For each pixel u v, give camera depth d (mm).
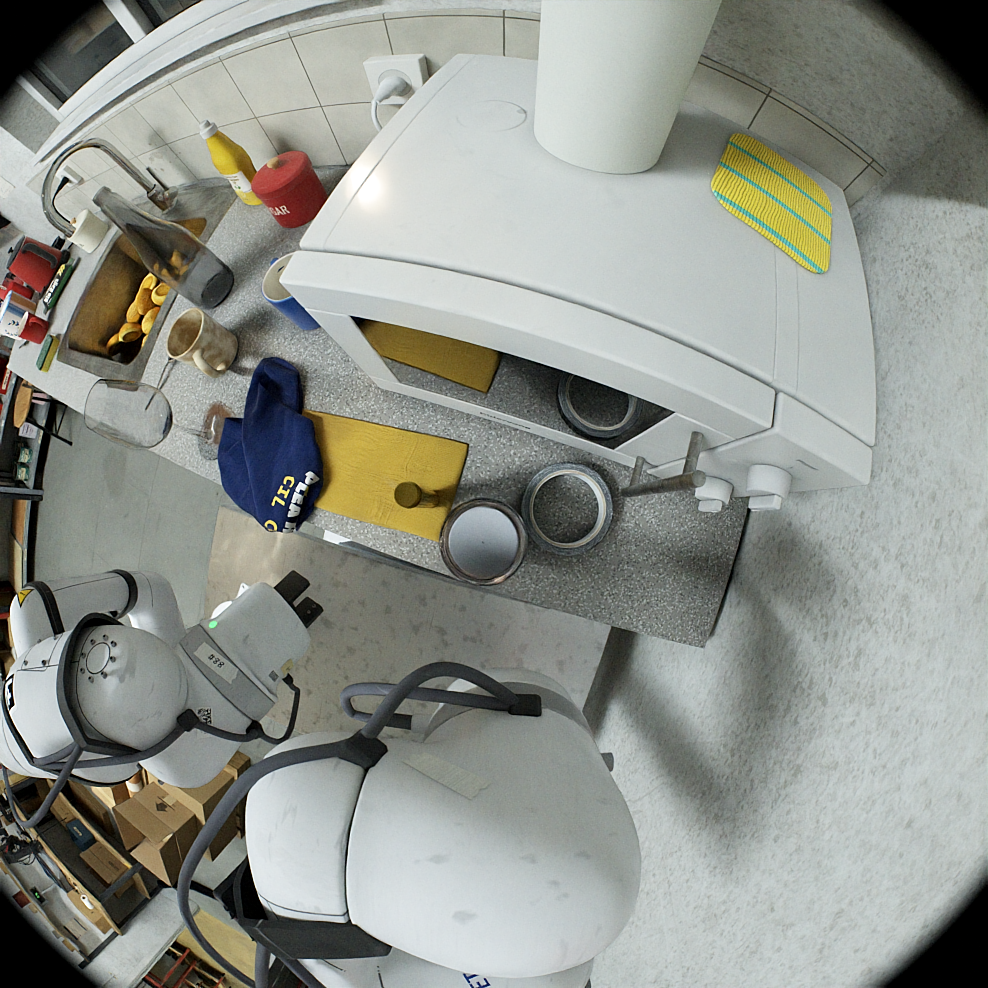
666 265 207
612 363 212
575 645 608
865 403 198
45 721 82
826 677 244
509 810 73
